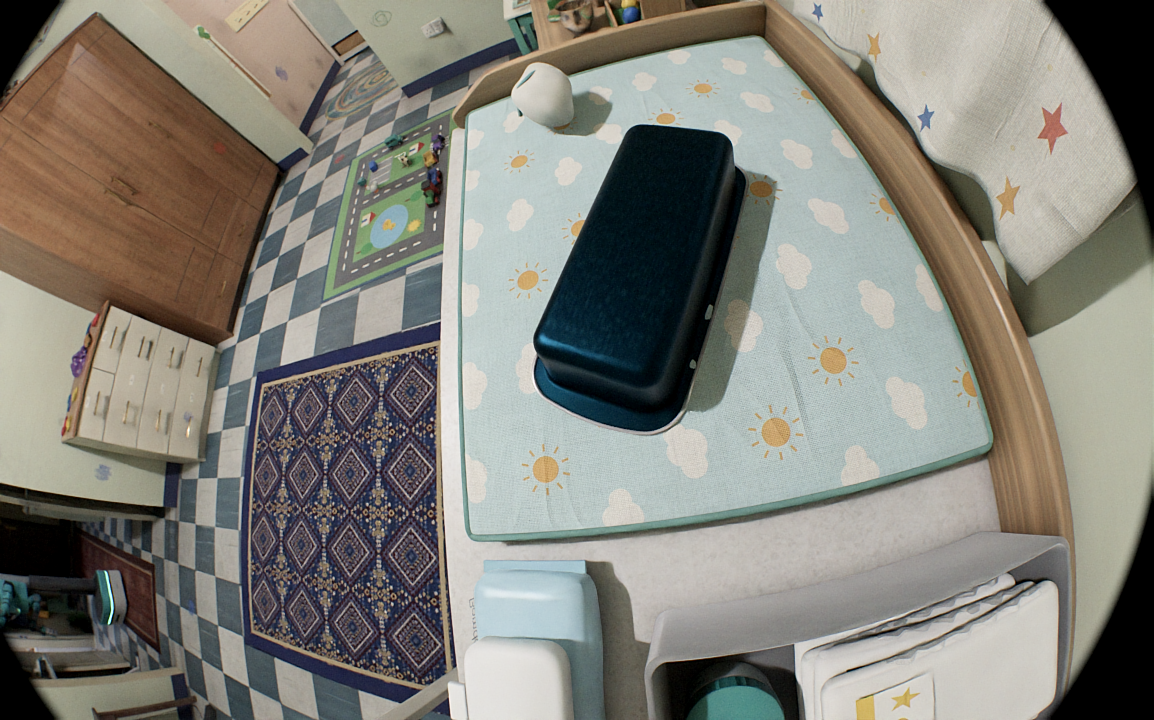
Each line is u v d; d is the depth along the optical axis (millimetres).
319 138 2702
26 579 1160
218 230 2071
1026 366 164
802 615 186
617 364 244
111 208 1323
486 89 476
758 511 243
